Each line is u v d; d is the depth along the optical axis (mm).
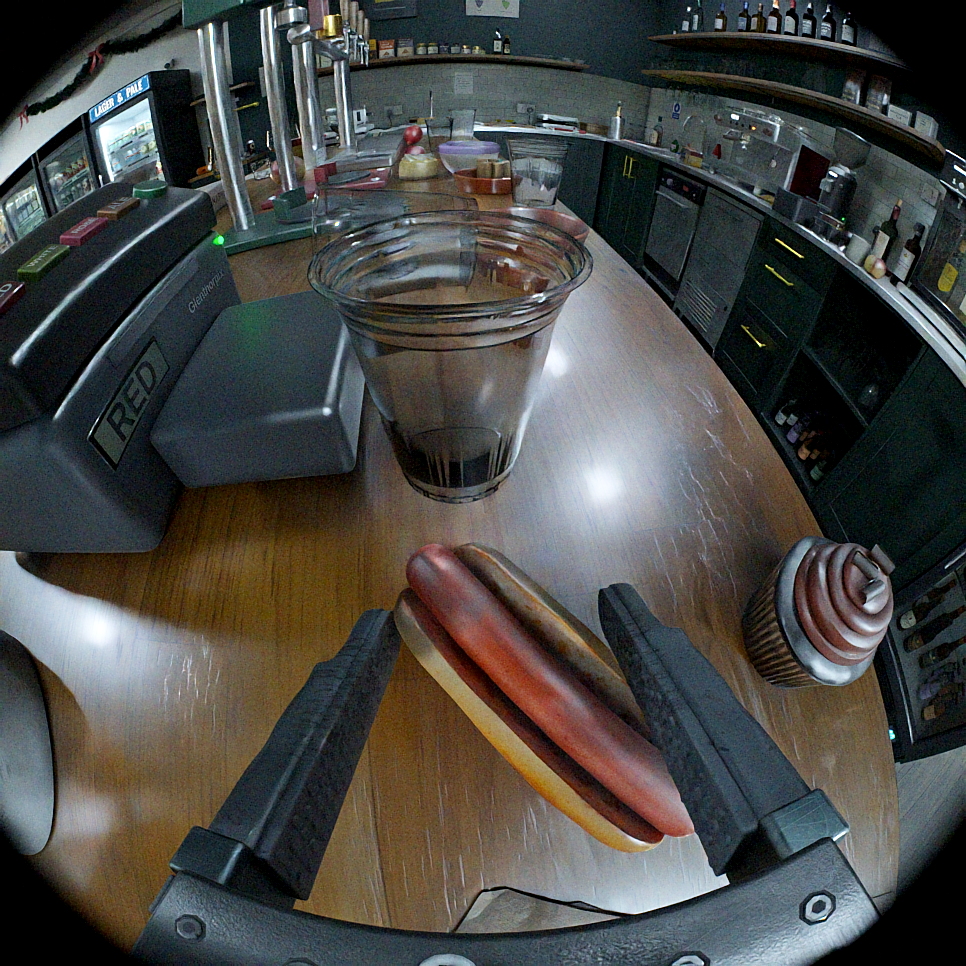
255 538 169
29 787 53
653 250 2140
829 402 1457
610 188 2416
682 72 1478
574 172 2445
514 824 103
